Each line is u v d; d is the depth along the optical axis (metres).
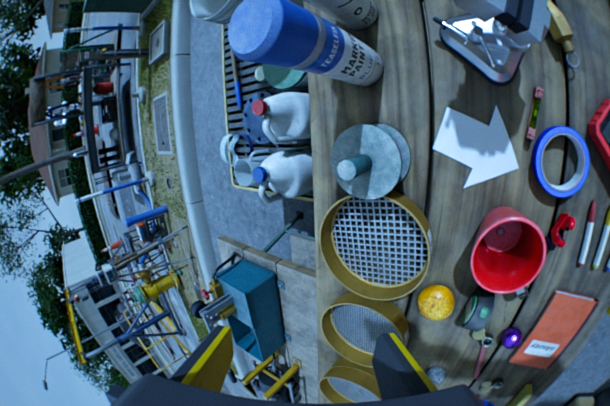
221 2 0.661
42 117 1.973
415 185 0.368
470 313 0.296
